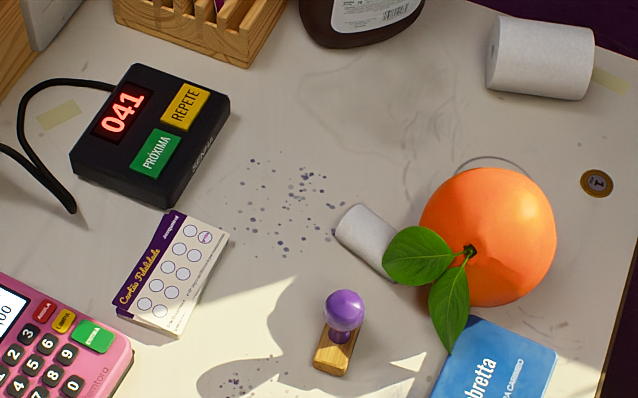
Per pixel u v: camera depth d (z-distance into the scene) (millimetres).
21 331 658
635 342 1437
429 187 779
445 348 701
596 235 763
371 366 690
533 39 791
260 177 775
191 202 758
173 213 738
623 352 1471
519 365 680
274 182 773
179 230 731
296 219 755
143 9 827
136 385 672
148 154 740
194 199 760
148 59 837
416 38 868
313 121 809
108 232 739
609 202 781
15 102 803
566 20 1028
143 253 730
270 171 779
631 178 796
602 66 864
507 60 792
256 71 836
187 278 709
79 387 639
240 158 784
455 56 859
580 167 799
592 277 741
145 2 820
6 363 646
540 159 801
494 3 1050
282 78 833
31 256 723
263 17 821
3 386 638
